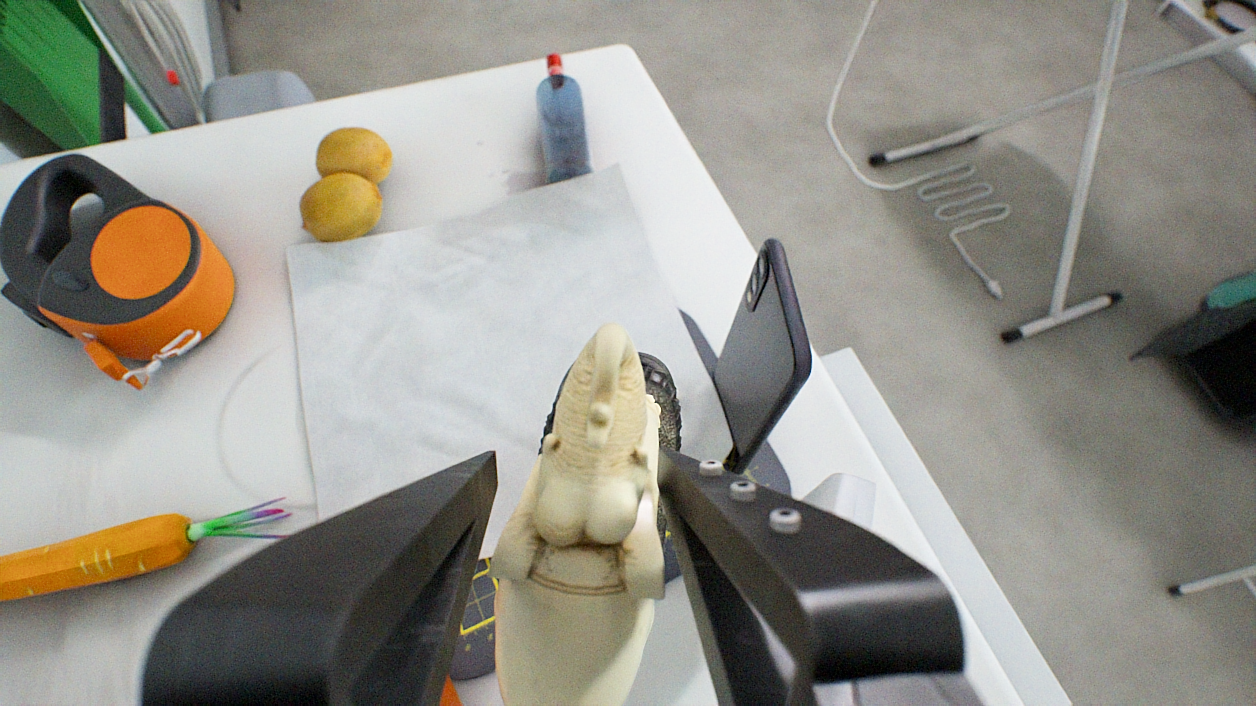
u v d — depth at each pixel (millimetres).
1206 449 1405
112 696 308
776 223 1616
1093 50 2109
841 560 80
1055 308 1504
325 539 86
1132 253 1674
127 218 388
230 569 75
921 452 1343
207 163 473
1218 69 2122
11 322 398
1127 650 1182
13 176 453
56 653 315
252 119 498
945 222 1669
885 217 1659
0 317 399
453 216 468
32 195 398
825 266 1563
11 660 311
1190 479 1365
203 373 393
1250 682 1171
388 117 511
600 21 1957
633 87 553
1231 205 1799
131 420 375
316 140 493
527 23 1923
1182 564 1271
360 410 386
